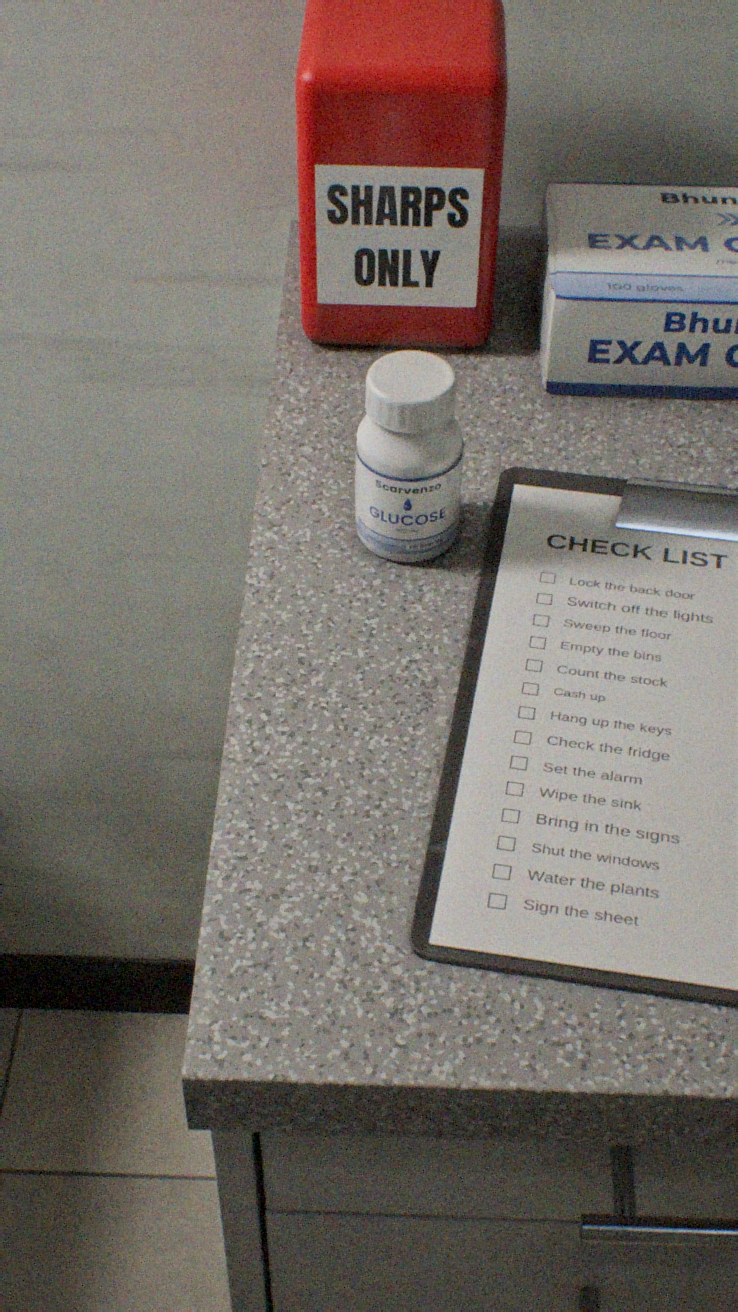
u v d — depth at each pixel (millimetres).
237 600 1332
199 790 1498
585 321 926
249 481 1246
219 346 1162
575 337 934
